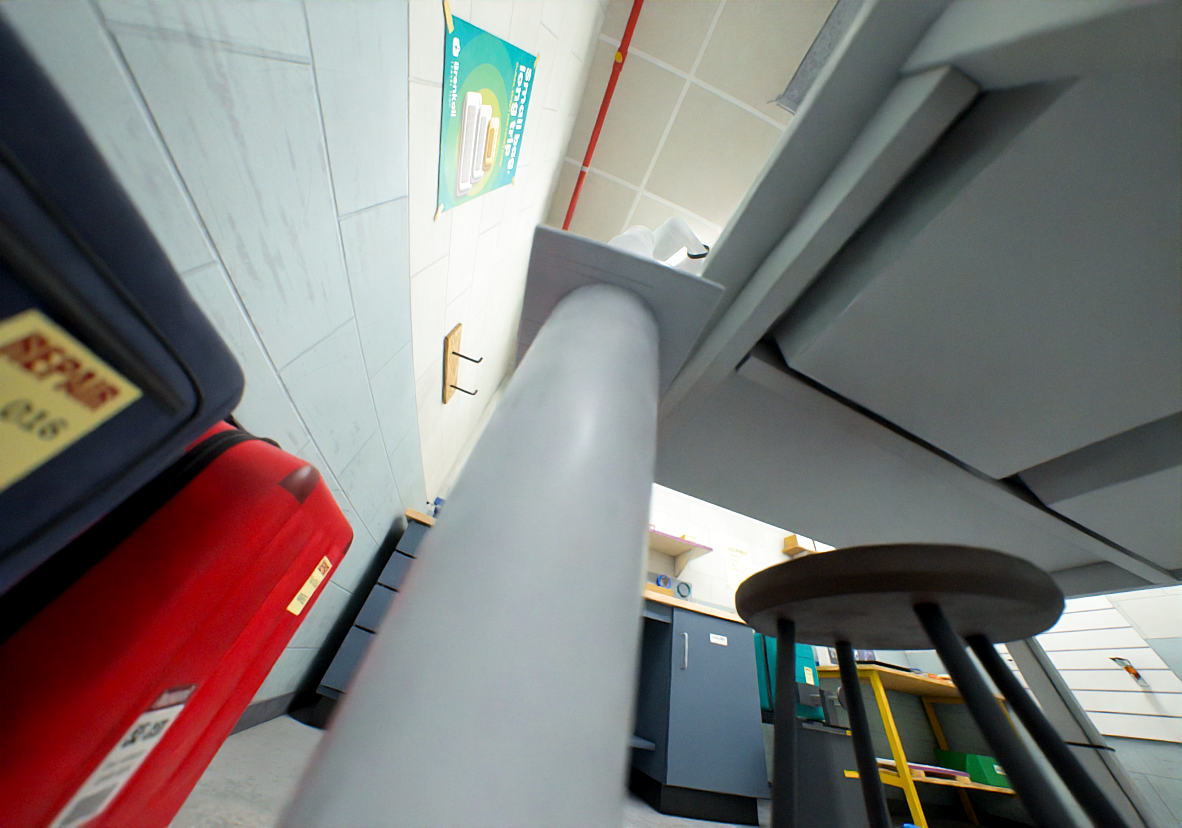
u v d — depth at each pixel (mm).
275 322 473
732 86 1358
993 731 173
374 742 88
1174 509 330
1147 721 1337
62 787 160
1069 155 162
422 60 510
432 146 657
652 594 1600
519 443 183
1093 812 186
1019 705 237
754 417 498
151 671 203
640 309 328
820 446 508
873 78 209
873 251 257
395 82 481
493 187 1055
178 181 279
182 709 242
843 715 1993
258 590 303
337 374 688
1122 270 192
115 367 144
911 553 242
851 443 488
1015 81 148
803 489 599
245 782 533
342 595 1126
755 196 291
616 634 131
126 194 136
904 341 277
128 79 216
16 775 140
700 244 757
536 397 212
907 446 394
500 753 87
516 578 127
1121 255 186
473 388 2083
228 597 263
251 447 319
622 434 203
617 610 138
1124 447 329
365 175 521
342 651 1050
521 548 137
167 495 253
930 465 408
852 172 229
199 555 241
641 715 1421
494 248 1360
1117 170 159
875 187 220
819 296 312
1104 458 342
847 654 371
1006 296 226
